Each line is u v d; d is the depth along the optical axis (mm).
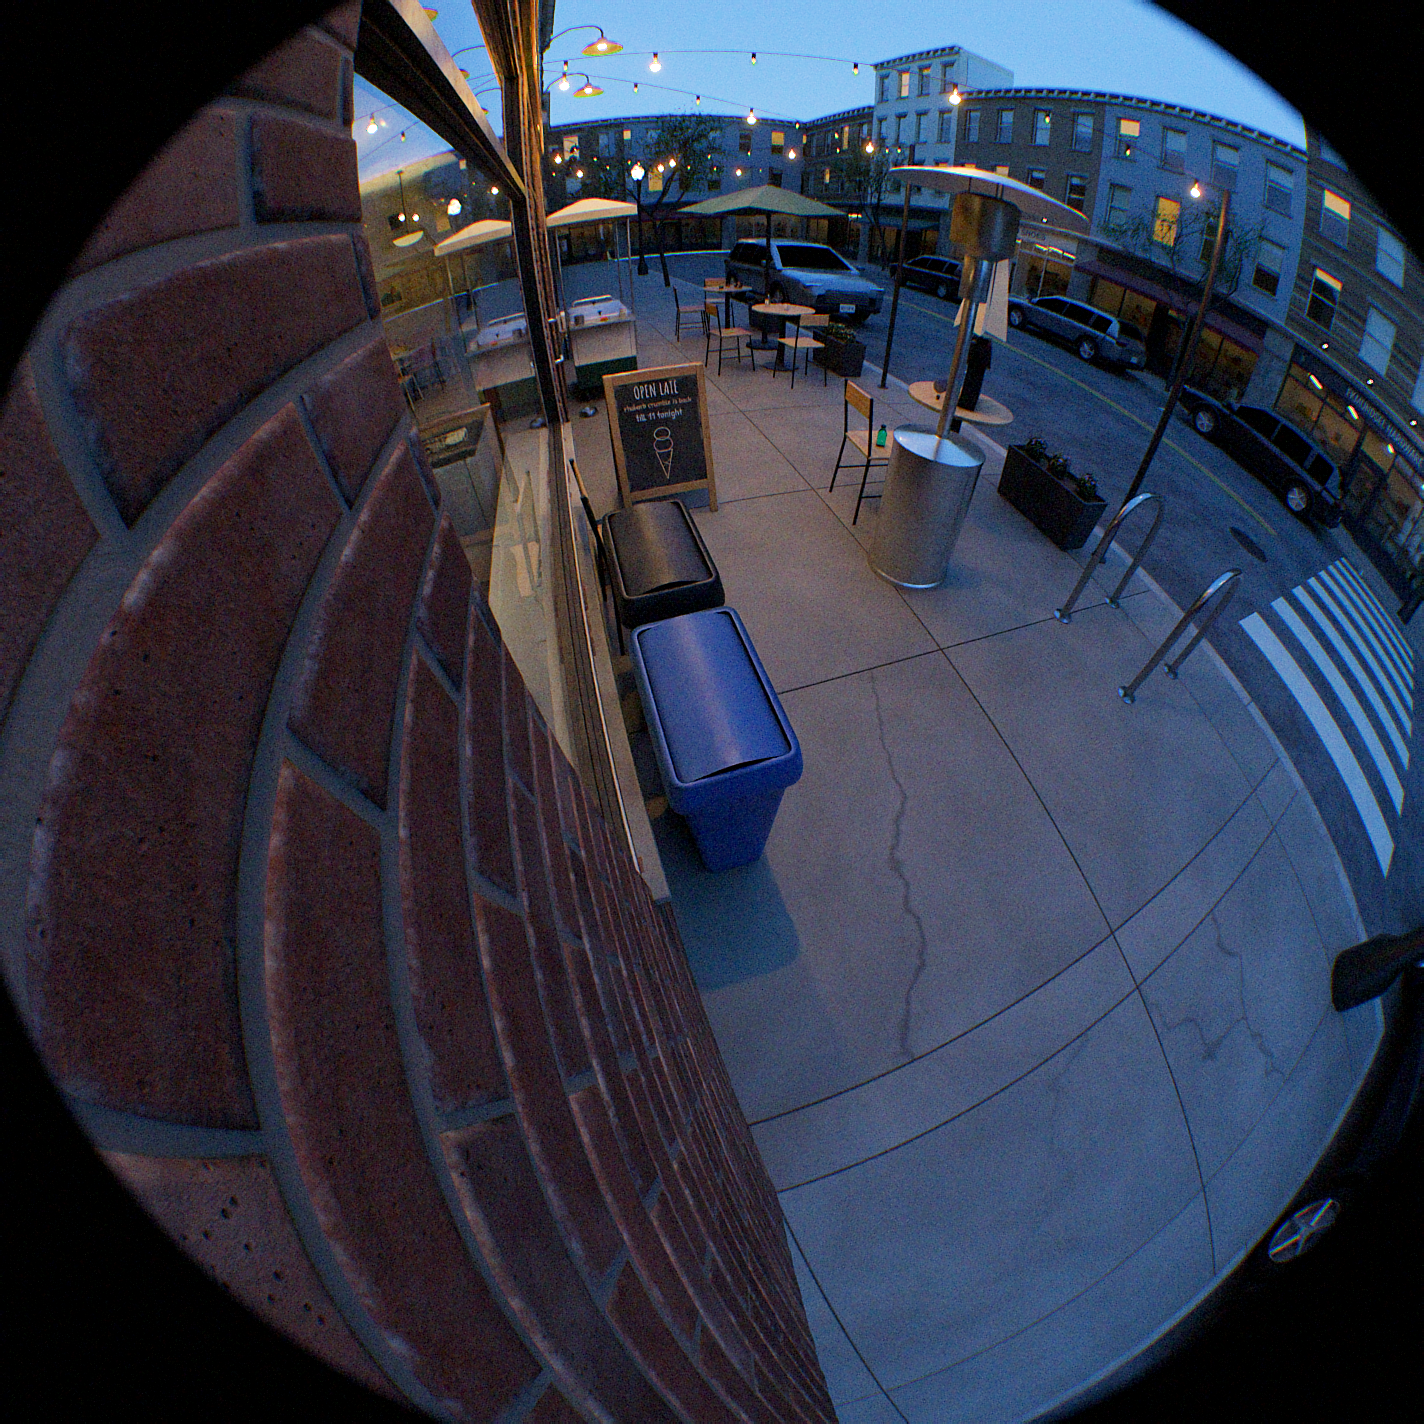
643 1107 304
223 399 64
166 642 53
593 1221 126
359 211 108
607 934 448
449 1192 72
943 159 12163
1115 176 6410
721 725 1042
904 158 12695
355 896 108
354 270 124
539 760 414
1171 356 10161
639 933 672
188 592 61
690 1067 622
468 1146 94
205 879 52
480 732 276
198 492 63
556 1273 77
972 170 908
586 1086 224
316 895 90
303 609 117
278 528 100
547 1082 176
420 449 236
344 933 96
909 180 1220
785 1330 209
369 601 162
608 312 3653
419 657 210
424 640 222
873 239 20055
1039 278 14444
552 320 2367
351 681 139
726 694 1095
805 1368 142
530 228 1577
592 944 377
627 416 2430
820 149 18509
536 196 2123
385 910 124
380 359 175
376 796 140
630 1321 79
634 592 1325
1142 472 2251
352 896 107
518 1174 107
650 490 2729
